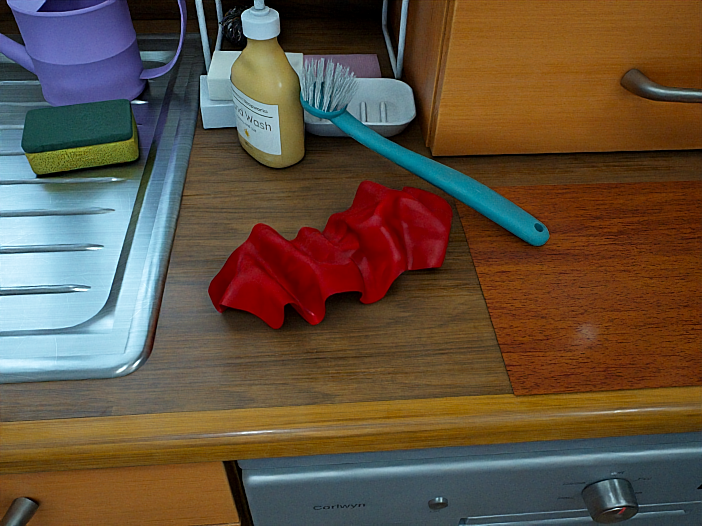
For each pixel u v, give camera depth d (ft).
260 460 1.367
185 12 1.939
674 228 1.646
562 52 1.618
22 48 2.015
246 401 1.236
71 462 1.186
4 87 2.122
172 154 1.823
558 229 1.632
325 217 1.650
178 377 1.273
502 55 1.611
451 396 1.256
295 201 1.695
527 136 1.812
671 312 1.430
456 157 1.865
